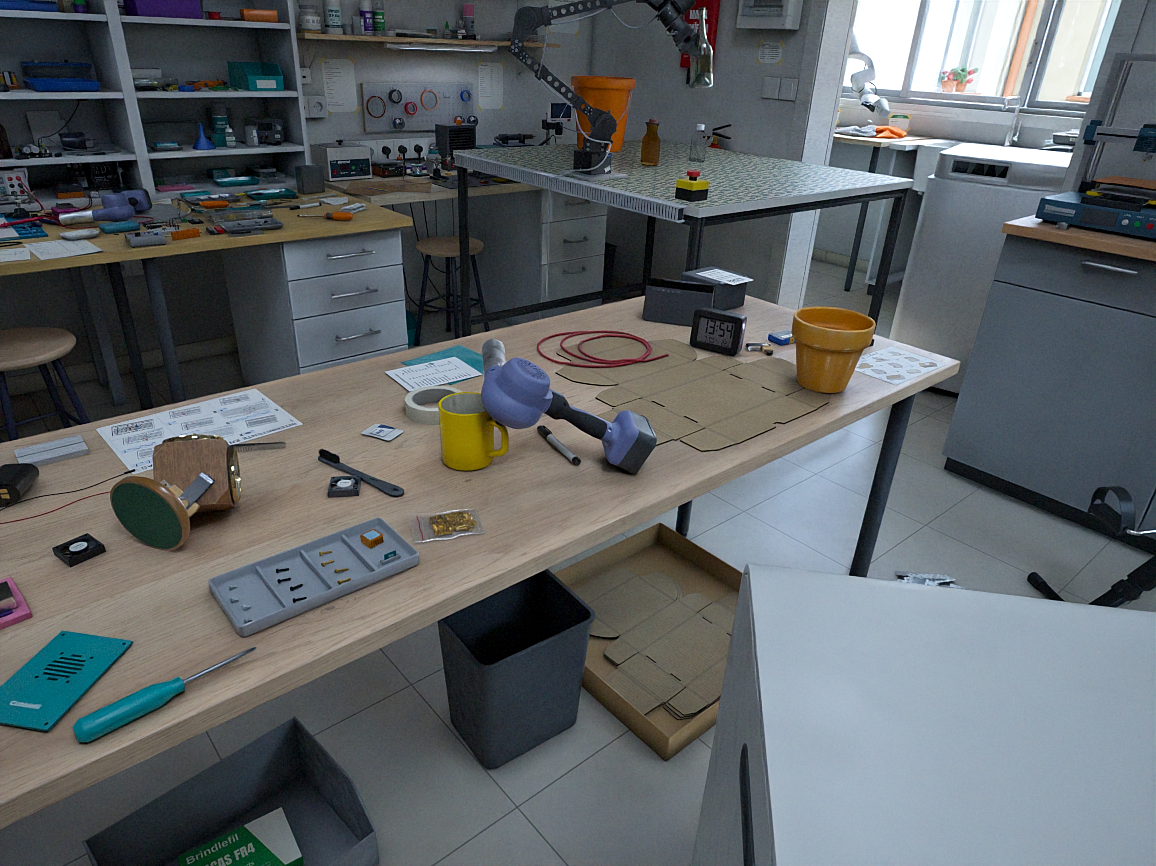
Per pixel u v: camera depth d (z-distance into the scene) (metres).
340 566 0.891
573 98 2.447
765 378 1.452
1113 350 2.182
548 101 4.084
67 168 2.708
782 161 3.110
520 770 1.540
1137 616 0.670
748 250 3.713
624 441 1.075
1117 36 2.415
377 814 1.441
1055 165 2.818
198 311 3.327
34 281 2.901
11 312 2.890
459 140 3.557
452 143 3.548
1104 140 2.278
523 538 0.960
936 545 2.307
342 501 1.021
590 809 1.468
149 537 0.903
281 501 1.015
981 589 2.124
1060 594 2.117
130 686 0.721
